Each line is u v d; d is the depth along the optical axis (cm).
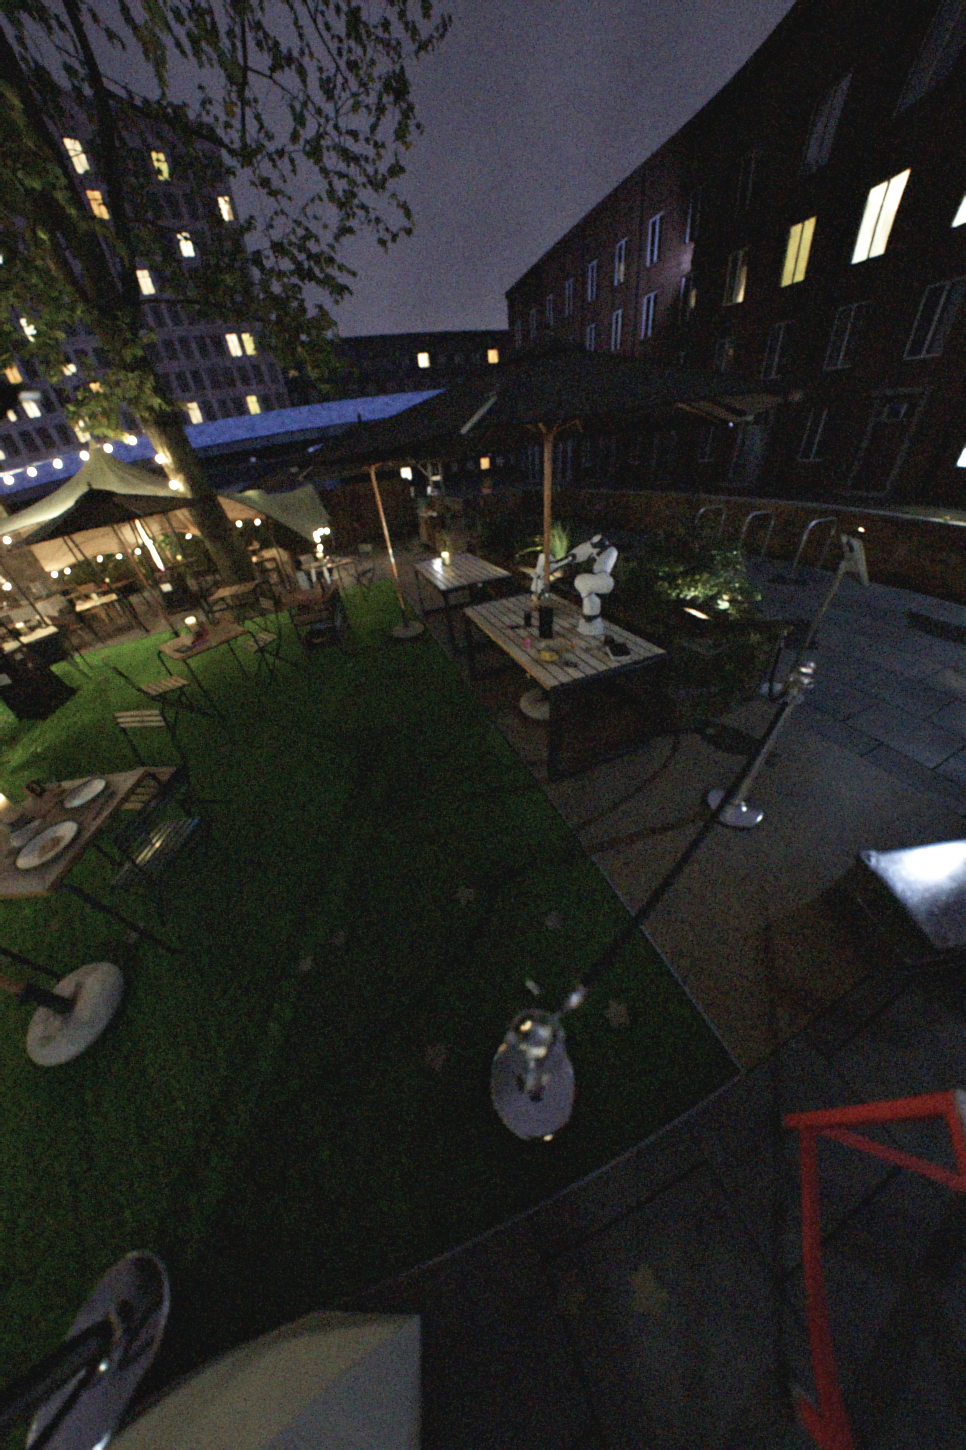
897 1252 73.6
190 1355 72.9
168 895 194.8
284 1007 145.7
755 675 240.2
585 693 313.0
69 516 342.6
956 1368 62.4
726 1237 82.6
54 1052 126.4
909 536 419.9
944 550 390.9
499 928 164.7
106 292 365.3
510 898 175.6
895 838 170.6
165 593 714.2
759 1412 61.2
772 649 247.9
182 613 736.2
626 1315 74.1
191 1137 111.7
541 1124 107.3
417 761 266.7
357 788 250.8
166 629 650.7
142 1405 67.8
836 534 499.7
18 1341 75.5
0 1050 132.6
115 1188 99.5
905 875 124.8
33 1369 58.7
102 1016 139.0
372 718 319.8
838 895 145.9
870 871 129.7
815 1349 58.2
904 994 119.7
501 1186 98.3
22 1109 116.1
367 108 315.0
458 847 203.3
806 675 141.3
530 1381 67.5
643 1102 111.0
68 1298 80.2
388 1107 117.3
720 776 220.8
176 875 205.7
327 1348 61.4
